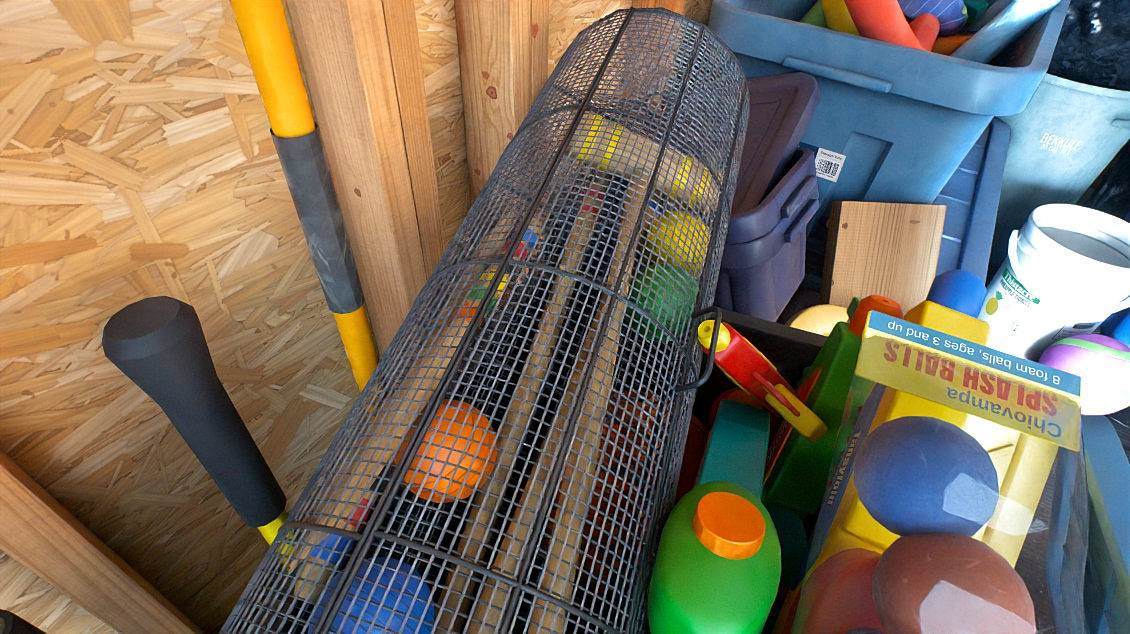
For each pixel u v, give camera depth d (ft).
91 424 1.712
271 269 2.024
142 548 2.047
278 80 1.168
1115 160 6.398
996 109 2.656
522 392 1.615
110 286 1.600
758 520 1.073
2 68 1.230
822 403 1.712
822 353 1.818
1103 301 4.654
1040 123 5.368
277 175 1.893
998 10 4.670
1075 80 5.219
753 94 3.117
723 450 1.584
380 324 2.524
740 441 1.627
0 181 1.306
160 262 1.689
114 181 1.501
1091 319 4.804
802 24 2.959
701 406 2.373
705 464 1.527
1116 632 2.541
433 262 2.313
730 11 3.112
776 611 1.594
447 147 2.527
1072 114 5.179
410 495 1.694
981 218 4.220
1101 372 4.441
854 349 1.667
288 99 1.199
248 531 2.471
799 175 2.595
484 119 2.463
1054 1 3.420
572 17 2.903
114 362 1.203
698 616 0.965
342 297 1.561
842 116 3.144
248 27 1.095
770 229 2.403
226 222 1.811
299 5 1.650
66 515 1.585
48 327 1.511
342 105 1.799
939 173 3.062
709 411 2.370
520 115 2.394
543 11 2.239
